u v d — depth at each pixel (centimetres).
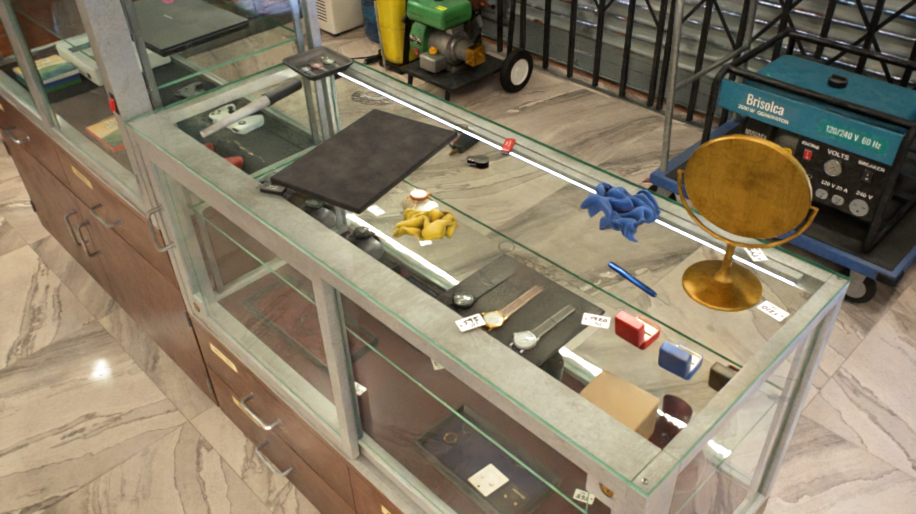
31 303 256.9
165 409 218.0
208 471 200.6
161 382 226.3
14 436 212.0
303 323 178.6
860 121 215.5
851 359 224.6
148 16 185.4
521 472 143.9
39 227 292.2
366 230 150.3
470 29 355.5
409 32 378.3
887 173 216.3
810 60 255.4
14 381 228.6
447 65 355.5
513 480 142.6
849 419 207.2
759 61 318.2
